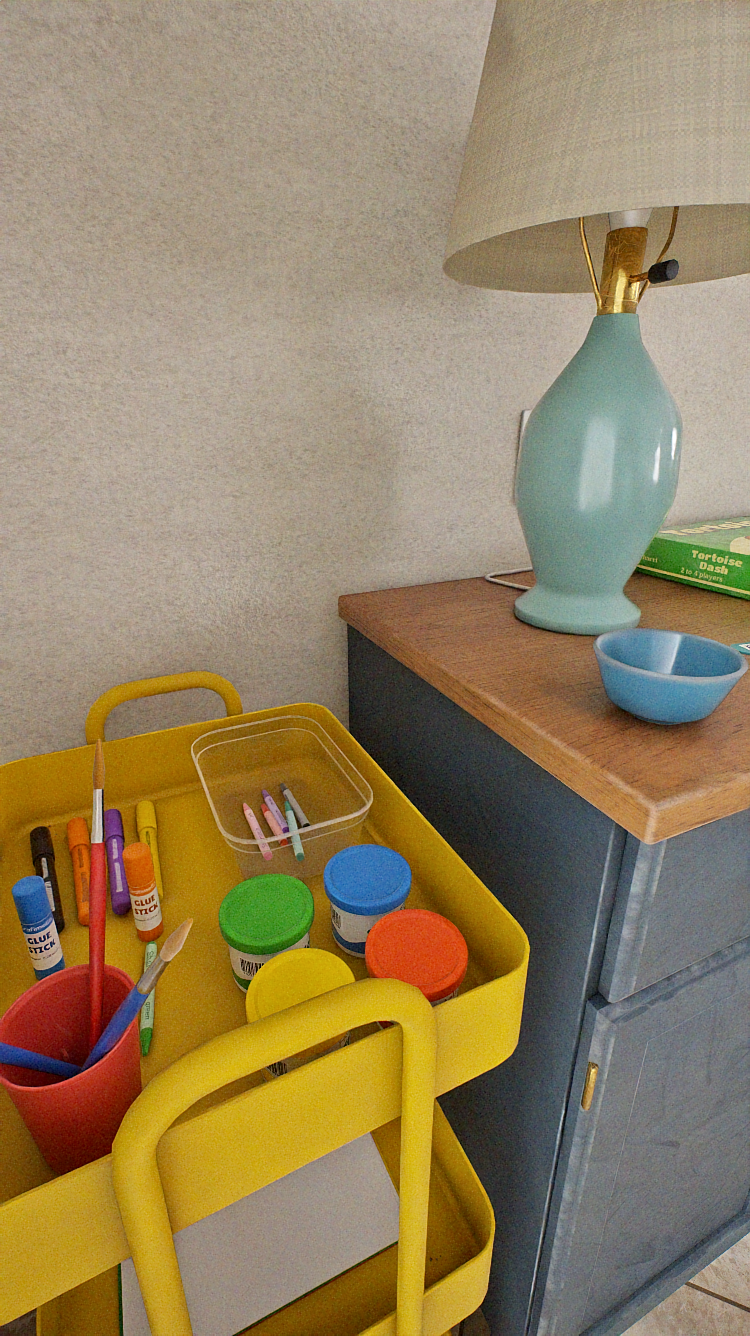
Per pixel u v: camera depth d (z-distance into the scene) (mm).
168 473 601
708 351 835
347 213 589
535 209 405
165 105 505
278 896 436
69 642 617
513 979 353
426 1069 314
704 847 388
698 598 683
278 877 452
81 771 601
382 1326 432
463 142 611
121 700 598
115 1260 291
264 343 597
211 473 618
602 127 377
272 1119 305
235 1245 524
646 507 519
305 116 548
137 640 645
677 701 381
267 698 735
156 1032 400
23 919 414
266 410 620
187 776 652
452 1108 676
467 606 660
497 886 510
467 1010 344
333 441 660
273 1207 548
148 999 413
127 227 522
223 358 587
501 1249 622
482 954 432
